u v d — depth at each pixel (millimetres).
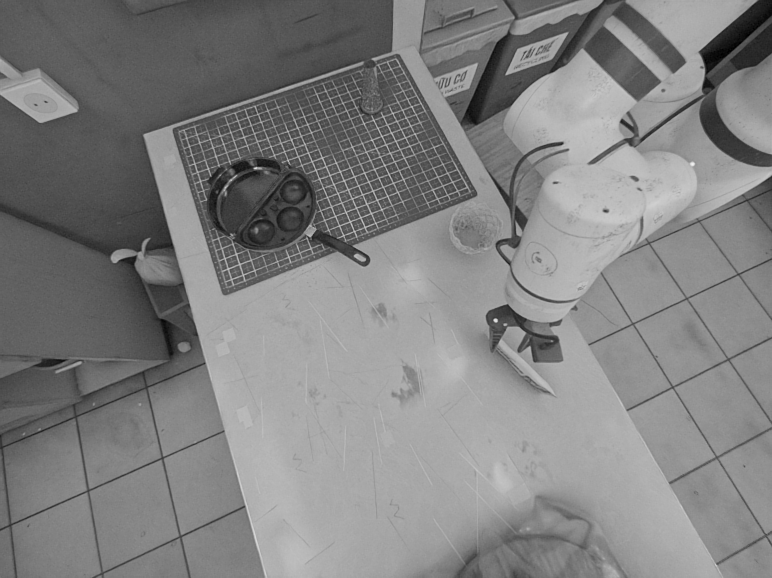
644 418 1390
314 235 684
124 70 739
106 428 1370
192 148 775
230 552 1257
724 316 1506
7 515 1286
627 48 361
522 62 1423
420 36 969
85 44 668
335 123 795
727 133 496
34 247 976
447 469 601
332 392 635
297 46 847
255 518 579
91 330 1057
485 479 597
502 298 686
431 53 1149
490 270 702
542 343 439
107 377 1359
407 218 729
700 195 574
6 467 1330
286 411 626
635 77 371
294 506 584
